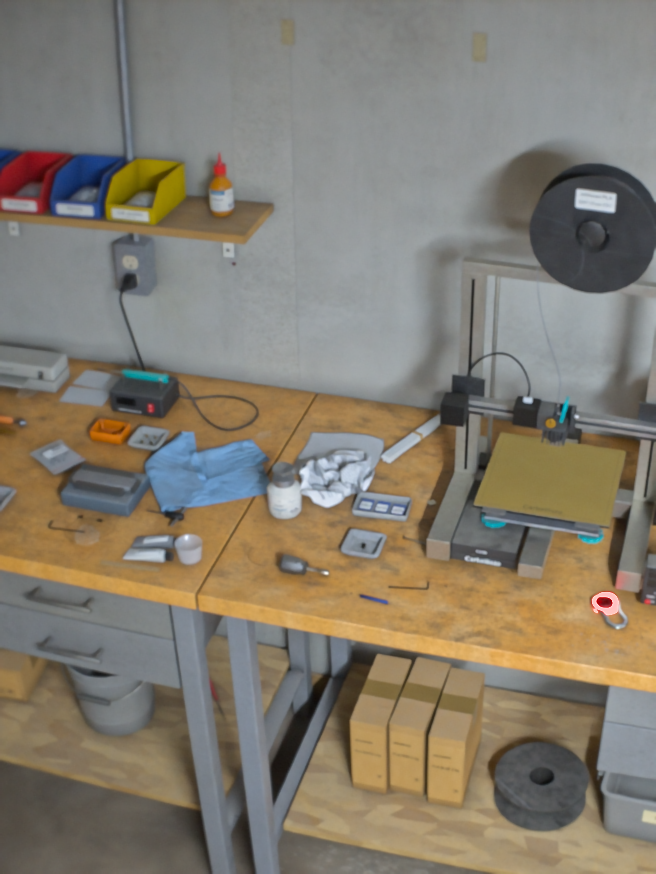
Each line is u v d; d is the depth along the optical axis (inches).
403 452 101.57
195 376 109.85
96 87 96.67
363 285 101.76
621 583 88.02
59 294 108.59
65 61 95.89
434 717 108.58
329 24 90.05
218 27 91.86
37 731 113.92
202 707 95.93
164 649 93.52
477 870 112.41
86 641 95.10
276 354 107.19
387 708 107.11
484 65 89.44
